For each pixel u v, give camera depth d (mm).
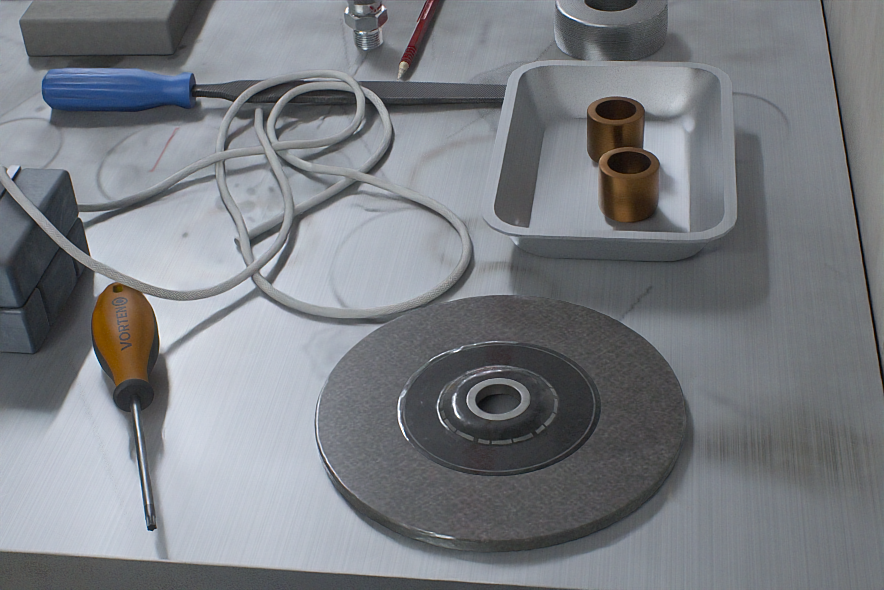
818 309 757
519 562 627
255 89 950
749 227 821
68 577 655
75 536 654
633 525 641
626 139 861
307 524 652
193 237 843
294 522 653
